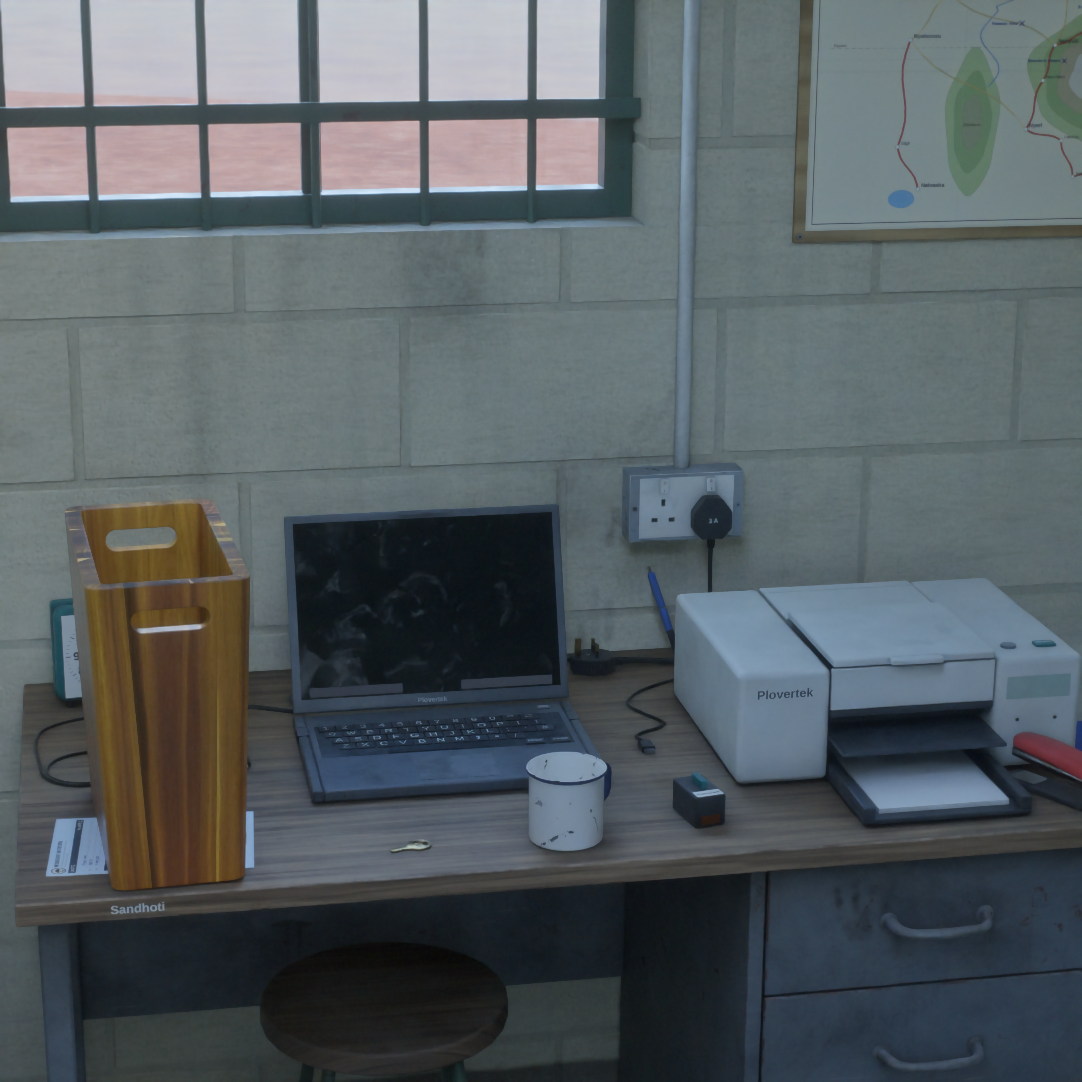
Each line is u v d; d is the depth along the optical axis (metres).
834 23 2.935
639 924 3.101
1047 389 3.134
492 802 2.630
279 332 2.922
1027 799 2.594
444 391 2.981
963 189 3.026
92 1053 3.144
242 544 2.991
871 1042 2.635
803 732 2.664
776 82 2.951
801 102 2.955
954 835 2.552
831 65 2.949
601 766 2.530
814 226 3.003
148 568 2.601
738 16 2.919
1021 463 3.157
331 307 2.925
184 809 2.388
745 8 2.917
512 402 3.002
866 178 2.998
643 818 2.591
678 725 2.859
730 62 2.936
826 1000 2.609
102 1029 3.137
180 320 2.897
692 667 2.841
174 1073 3.174
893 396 3.097
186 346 2.905
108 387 2.901
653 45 2.909
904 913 2.596
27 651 2.973
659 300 3.004
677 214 2.974
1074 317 3.113
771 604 2.878
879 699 2.671
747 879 2.563
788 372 3.061
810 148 2.974
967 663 2.679
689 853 2.503
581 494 3.053
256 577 3.003
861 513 3.137
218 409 2.934
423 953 2.901
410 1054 2.666
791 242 3.012
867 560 3.154
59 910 2.381
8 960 3.085
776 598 2.892
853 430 3.100
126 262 2.862
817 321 3.049
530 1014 3.250
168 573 2.608
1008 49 2.986
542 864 2.474
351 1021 2.734
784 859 2.518
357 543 2.846
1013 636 2.762
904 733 2.686
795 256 3.018
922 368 3.094
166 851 2.397
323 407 2.958
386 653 2.848
